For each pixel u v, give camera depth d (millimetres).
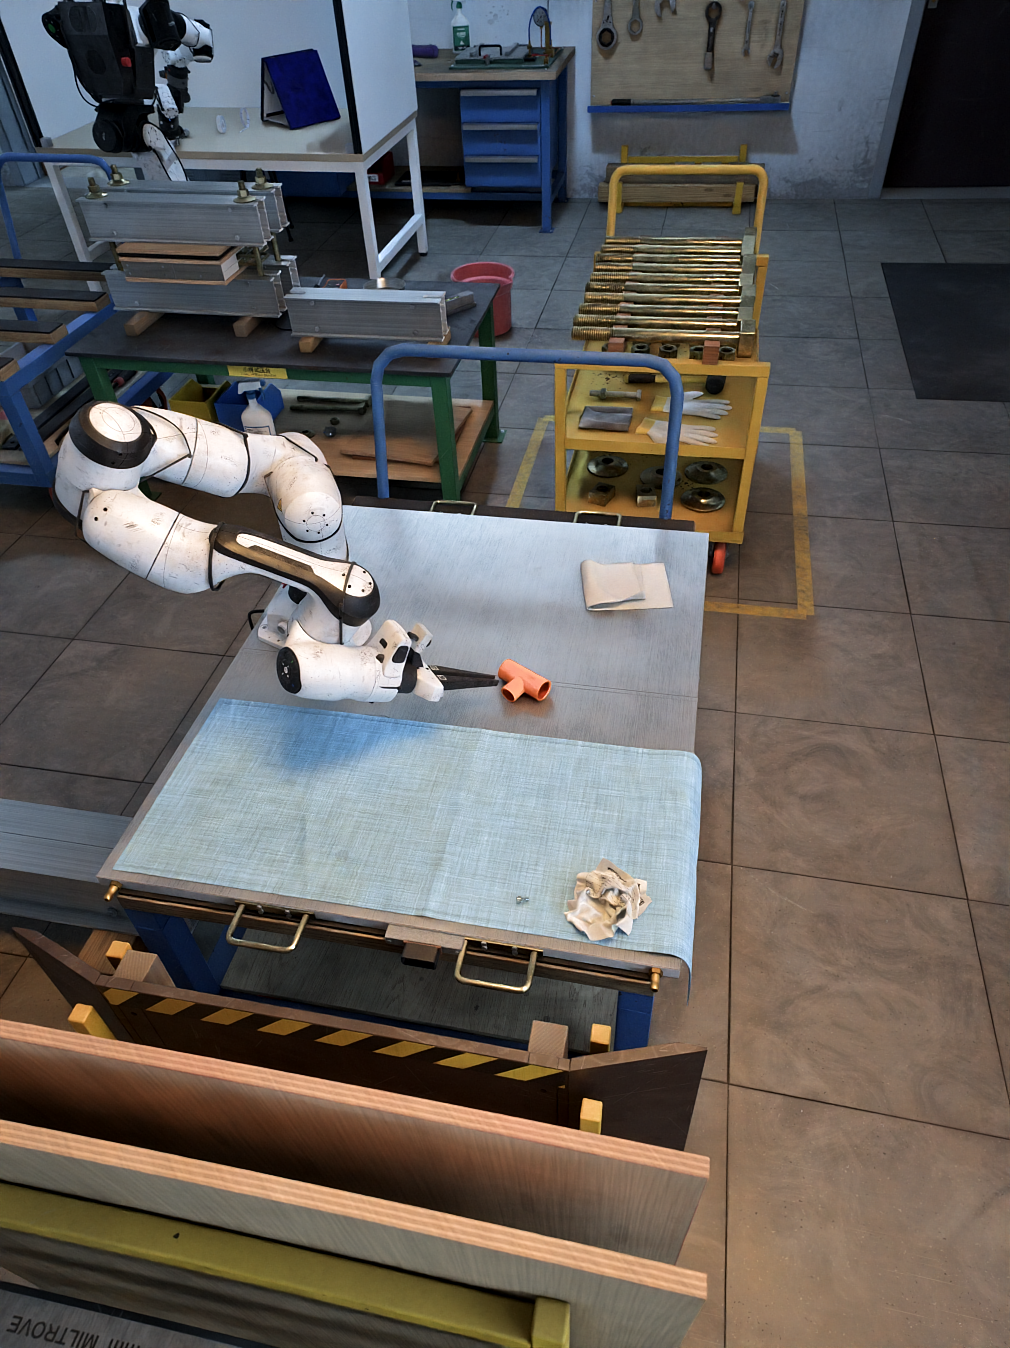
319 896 1324
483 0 5298
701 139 5536
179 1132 808
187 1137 817
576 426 2708
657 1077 1121
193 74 4883
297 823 1425
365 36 4010
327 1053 1188
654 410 2753
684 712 1568
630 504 2893
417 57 5316
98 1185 686
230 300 2994
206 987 1594
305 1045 1185
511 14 5314
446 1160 696
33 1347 706
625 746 1514
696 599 1797
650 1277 552
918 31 5004
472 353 1962
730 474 2998
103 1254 994
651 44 5240
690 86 5336
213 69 4845
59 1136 629
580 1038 1539
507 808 1427
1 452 3170
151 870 1372
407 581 1885
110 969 1840
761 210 2923
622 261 2839
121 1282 1145
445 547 1970
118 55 3592
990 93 5276
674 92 5371
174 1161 613
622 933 1257
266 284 2931
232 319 3095
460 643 1731
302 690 1332
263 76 4475
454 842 1381
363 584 1336
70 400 3433
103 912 1922
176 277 2901
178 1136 821
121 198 2852
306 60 4509
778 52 5126
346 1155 749
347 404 3501
